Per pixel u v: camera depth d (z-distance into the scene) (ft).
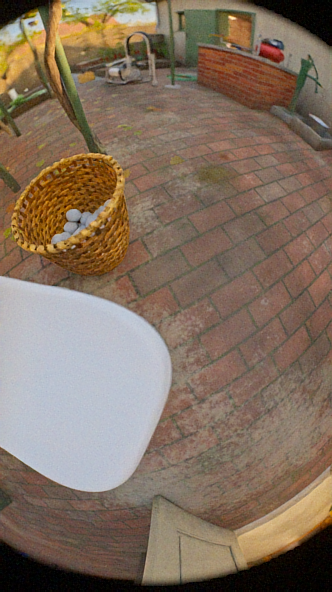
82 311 1.123
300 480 1.308
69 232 2.647
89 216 2.448
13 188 3.403
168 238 2.850
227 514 1.333
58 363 1.156
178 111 4.093
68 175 2.060
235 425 2.024
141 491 1.751
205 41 3.999
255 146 3.471
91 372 1.104
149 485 1.793
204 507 1.506
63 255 1.698
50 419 1.040
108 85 5.530
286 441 1.779
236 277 2.612
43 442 0.938
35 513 1.275
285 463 1.608
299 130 3.589
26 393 1.082
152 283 2.677
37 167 3.762
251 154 3.366
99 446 0.944
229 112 4.084
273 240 2.731
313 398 1.934
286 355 2.227
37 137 4.399
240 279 2.599
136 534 1.241
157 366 1.041
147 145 3.564
